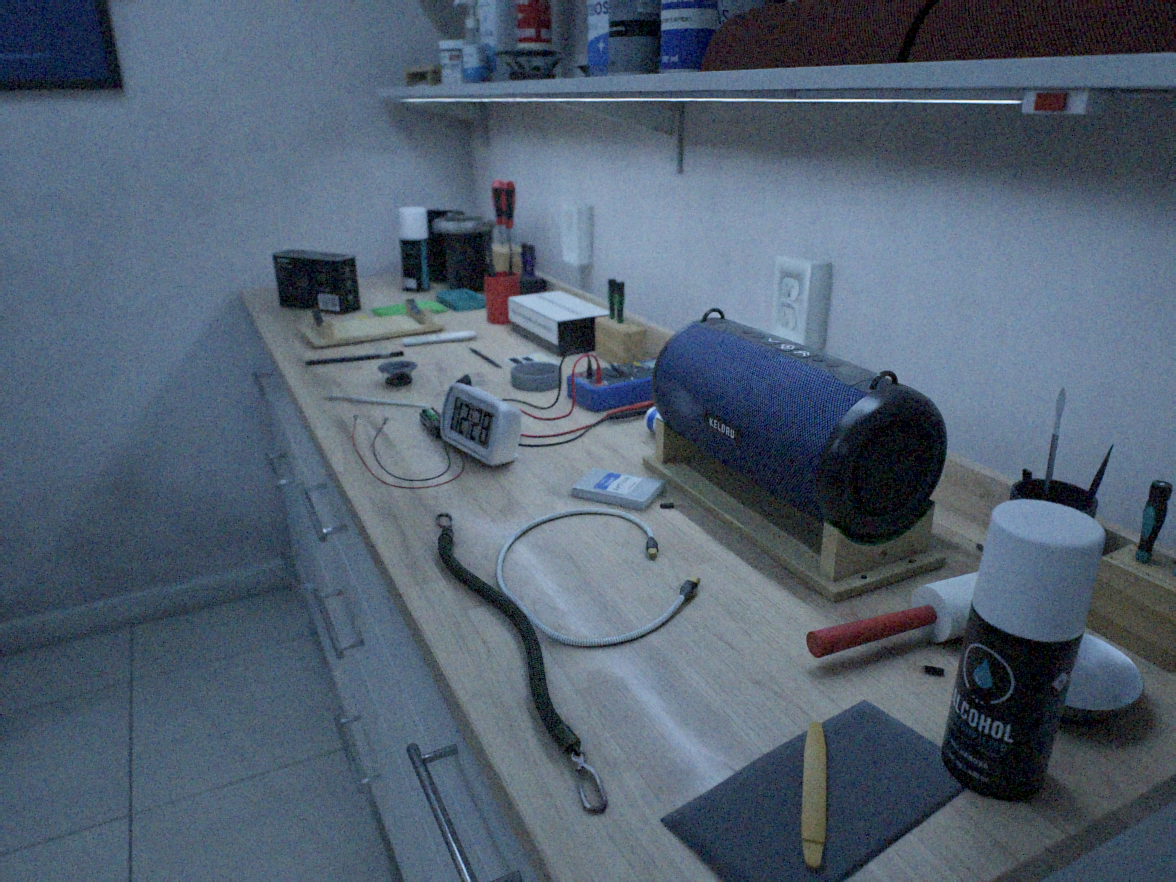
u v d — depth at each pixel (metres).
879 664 0.681
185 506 2.178
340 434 1.160
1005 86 0.559
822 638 0.662
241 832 1.581
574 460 1.068
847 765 0.575
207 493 2.192
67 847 1.547
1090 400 0.797
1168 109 0.689
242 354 2.117
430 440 1.136
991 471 0.880
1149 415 0.749
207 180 1.954
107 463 2.059
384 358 1.493
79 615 2.135
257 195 2.012
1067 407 0.820
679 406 0.933
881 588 0.785
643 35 1.072
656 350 1.448
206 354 2.079
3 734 1.828
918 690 0.650
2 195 1.787
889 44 0.686
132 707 1.911
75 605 2.135
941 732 0.607
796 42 0.779
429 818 1.027
